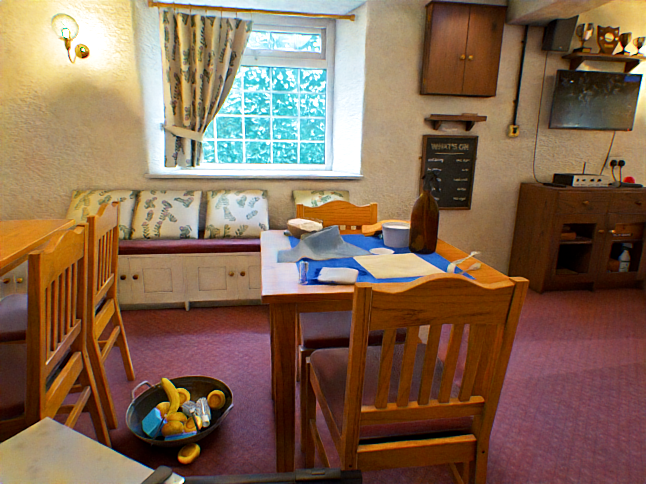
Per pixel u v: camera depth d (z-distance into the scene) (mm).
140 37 2639
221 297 2647
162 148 2938
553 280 3033
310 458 1379
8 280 2394
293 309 1033
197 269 2577
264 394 1792
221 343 2226
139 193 2793
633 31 3102
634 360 2138
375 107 2941
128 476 761
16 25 2489
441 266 1226
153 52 2762
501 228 3338
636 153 3360
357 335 799
